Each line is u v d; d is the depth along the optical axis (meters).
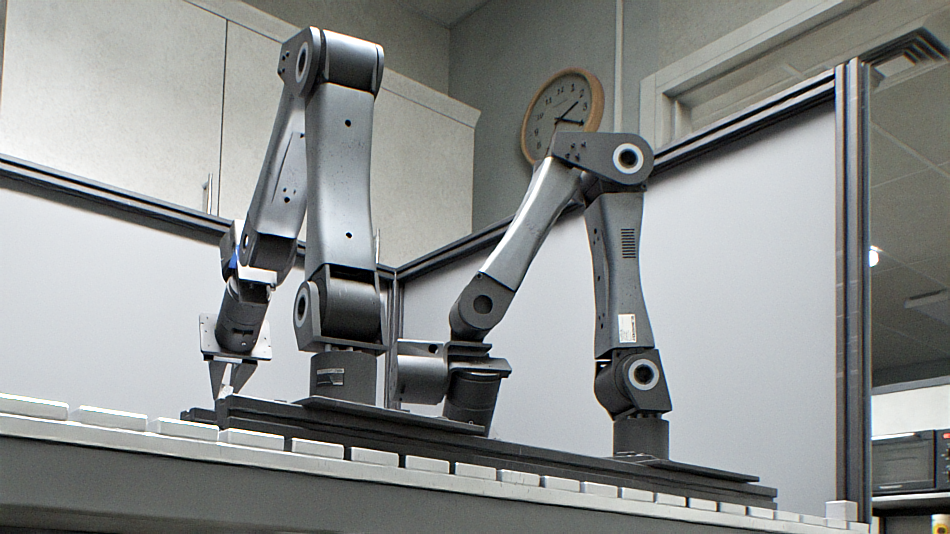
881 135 3.897
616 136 1.061
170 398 1.784
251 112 2.407
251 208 1.079
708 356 1.411
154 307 1.772
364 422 0.753
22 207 1.636
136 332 1.749
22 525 1.524
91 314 1.701
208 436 0.659
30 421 0.588
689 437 1.429
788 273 1.310
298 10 2.913
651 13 2.548
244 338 1.213
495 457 0.842
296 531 0.746
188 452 0.650
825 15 2.139
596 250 1.095
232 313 1.179
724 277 1.397
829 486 1.240
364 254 0.853
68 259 1.680
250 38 2.413
